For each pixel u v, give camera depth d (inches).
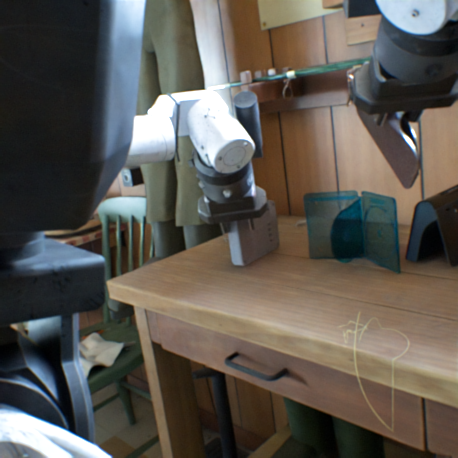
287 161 50.74
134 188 70.59
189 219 49.82
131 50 10.16
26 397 10.85
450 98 22.15
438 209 32.26
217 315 31.16
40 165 8.87
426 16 15.58
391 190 43.74
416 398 24.17
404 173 25.95
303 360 28.75
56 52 8.46
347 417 27.57
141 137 26.87
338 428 41.30
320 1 43.36
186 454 43.47
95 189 9.98
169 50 46.36
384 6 16.43
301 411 44.16
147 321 39.54
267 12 47.27
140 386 84.14
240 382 65.68
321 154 47.72
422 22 15.88
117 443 72.98
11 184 8.82
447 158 39.71
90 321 91.36
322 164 47.94
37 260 10.85
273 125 50.75
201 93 30.00
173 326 37.07
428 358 22.87
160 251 54.47
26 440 9.79
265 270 37.09
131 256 67.29
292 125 49.14
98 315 88.55
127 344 60.45
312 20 44.63
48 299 10.59
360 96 22.55
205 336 34.66
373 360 23.84
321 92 44.84
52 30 8.32
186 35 45.43
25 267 10.32
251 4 48.67
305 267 36.54
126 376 79.94
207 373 52.66
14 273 10.13
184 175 49.25
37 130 8.64
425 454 48.63
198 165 31.44
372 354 23.89
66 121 8.89
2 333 12.33
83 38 8.65
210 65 54.48
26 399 10.86
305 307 29.92
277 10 46.53
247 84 41.23
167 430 41.87
